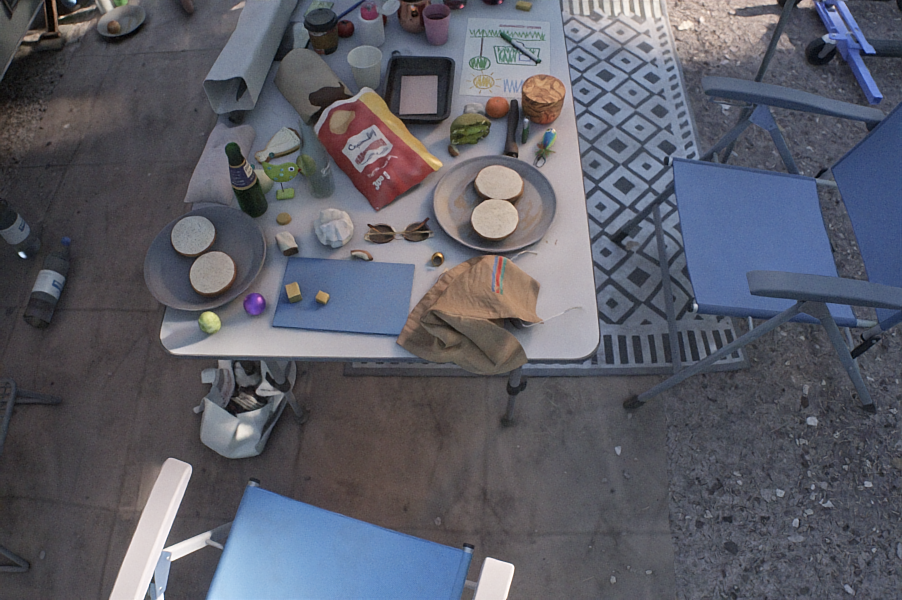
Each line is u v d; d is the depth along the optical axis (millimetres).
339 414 1925
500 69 1628
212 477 1830
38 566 1698
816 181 1806
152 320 2083
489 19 1729
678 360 1766
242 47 1539
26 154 2466
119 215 2298
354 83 1612
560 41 1683
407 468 1843
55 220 2295
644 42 2705
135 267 2186
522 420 1909
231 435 1780
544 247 1364
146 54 2735
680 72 2615
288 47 1673
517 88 1594
